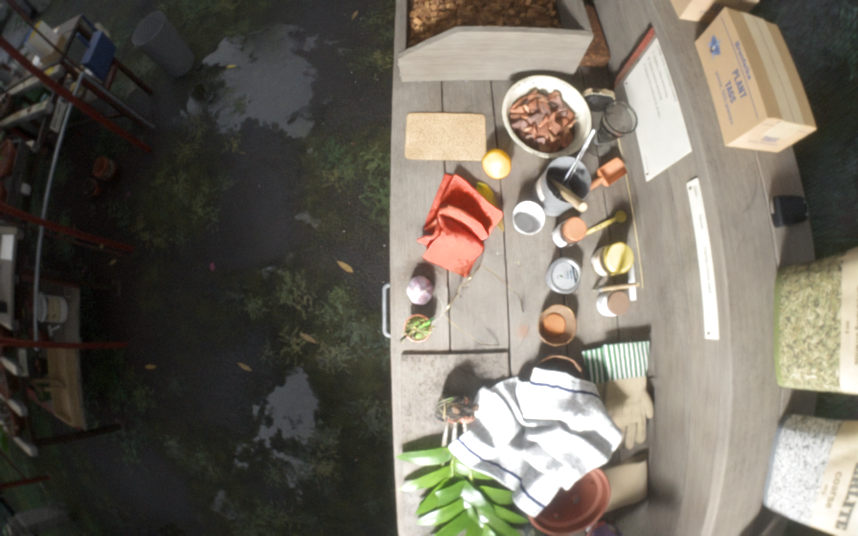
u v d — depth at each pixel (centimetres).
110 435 133.9
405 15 87.9
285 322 157.6
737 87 34.3
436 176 86.2
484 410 69.2
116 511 116.0
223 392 147.1
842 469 13.0
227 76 196.2
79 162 182.6
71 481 116.0
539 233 82.2
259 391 148.0
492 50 81.5
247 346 154.0
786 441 24.2
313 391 148.8
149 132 187.0
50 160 183.0
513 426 65.3
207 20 210.9
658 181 74.0
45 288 125.0
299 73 194.9
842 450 14.6
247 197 174.6
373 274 164.0
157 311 157.3
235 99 191.4
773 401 28.4
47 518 70.8
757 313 31.7
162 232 169.4
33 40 93.9
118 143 184.5
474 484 64.4
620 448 65.1
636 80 79.8
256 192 175.4
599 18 96.5
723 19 35.1
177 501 126.2
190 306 158.6
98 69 138.6
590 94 84.2
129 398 142.3
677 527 47.8
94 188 168.1
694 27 42.8
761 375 29.6
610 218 83.0
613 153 87.8
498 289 78.8
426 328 69.4
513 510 64.2
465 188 83.2
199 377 148.6
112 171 169.6
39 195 175.7
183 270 163.7
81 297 157.3
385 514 131.6
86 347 119.8
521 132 84.5
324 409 146.4
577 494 61.7
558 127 82.9
